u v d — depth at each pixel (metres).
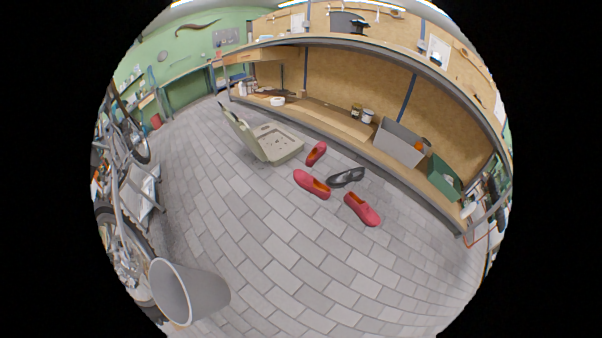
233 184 0.831
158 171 0.844
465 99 0.183
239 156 1.005
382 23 0.442
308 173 0.844
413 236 0.600
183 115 1.735
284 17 0.844
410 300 0.309
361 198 0.801
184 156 0.997
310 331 0.292
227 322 0.266
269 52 0.918
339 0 0.423
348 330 0.275
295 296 0.435
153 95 1.027
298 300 0.422
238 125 0.593
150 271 0.126
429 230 0.603
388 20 0.379
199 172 0.879
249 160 0.979
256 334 0.249
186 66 1.532
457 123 0.506
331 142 1.156
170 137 1.254
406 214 0.711
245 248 0.578
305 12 0.700
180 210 0.649
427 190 0.650
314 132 1.247
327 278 0.499
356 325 0.291
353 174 0.893
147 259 0.213
